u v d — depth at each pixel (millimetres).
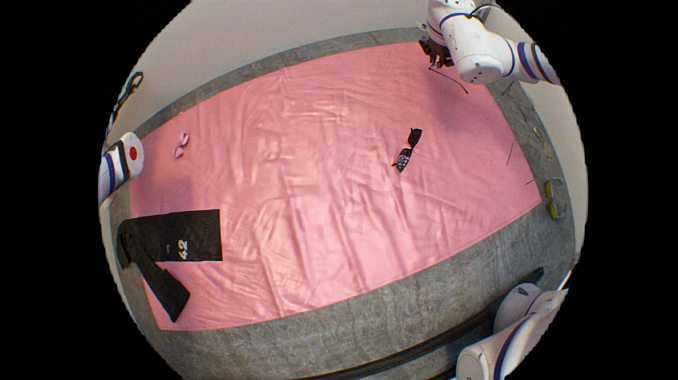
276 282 556
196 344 503
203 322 523
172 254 567
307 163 628
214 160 631
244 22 541
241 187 614
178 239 578
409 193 607
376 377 491
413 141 618
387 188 608
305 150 637
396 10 666
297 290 552
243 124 661
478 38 296
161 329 502
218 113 672
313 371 498
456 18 308
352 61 713
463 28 306
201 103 685
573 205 571
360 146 638
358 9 635
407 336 520
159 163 639
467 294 541
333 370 499
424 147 637
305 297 548
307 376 493
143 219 591
